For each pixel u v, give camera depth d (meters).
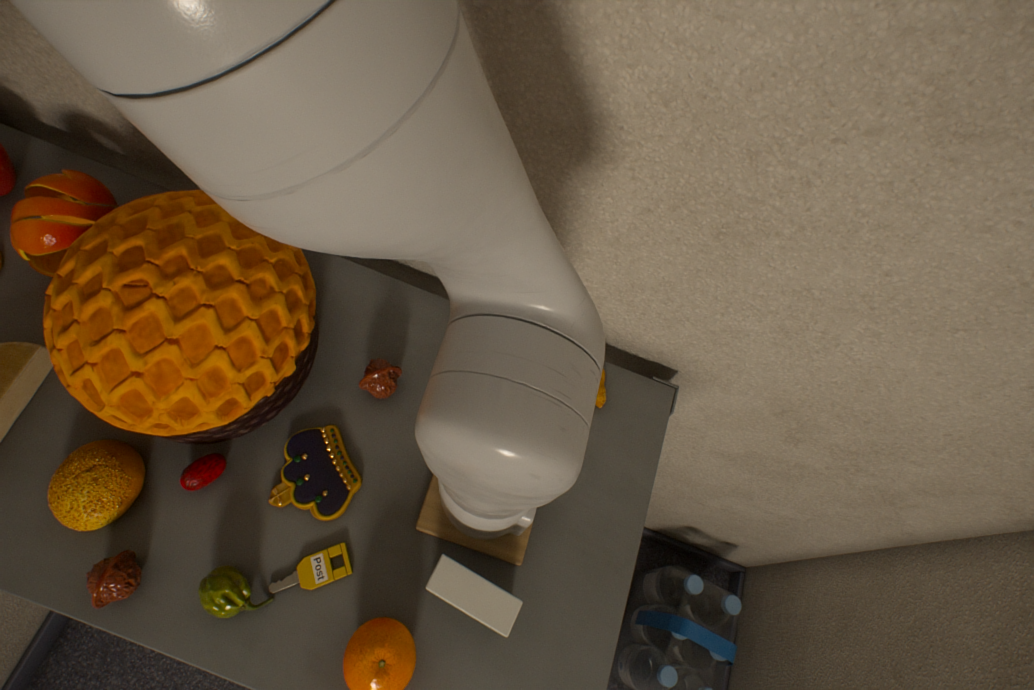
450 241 0.204
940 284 0.431
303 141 0.137
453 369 0.294
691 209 0.454
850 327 0.508
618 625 0.566
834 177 0.384
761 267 0.483
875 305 0.474
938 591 0.821
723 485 0.966
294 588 0.544
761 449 0.791
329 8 0.123
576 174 0.465
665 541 1.408
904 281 0.441
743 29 0.323
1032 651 0.669
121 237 0.492
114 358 0.469
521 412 0.277
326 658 0.526
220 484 0.570
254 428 0.587
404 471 0.596
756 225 0.444
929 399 0.559
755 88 0.350
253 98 0.127
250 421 0.567
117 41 0.115
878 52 0.309
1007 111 0.313
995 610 0.729
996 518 0.723
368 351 0.639
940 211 0.378
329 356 0.631
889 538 0.909
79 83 0.605
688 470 0.962
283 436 0.594
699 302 0.554
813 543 1.064
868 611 0.943
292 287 0.539
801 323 0.527
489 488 0.322
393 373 0.603
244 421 0.557
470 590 0.471
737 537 1.205
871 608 0.939
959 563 0.802
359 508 0.577
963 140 0.334
